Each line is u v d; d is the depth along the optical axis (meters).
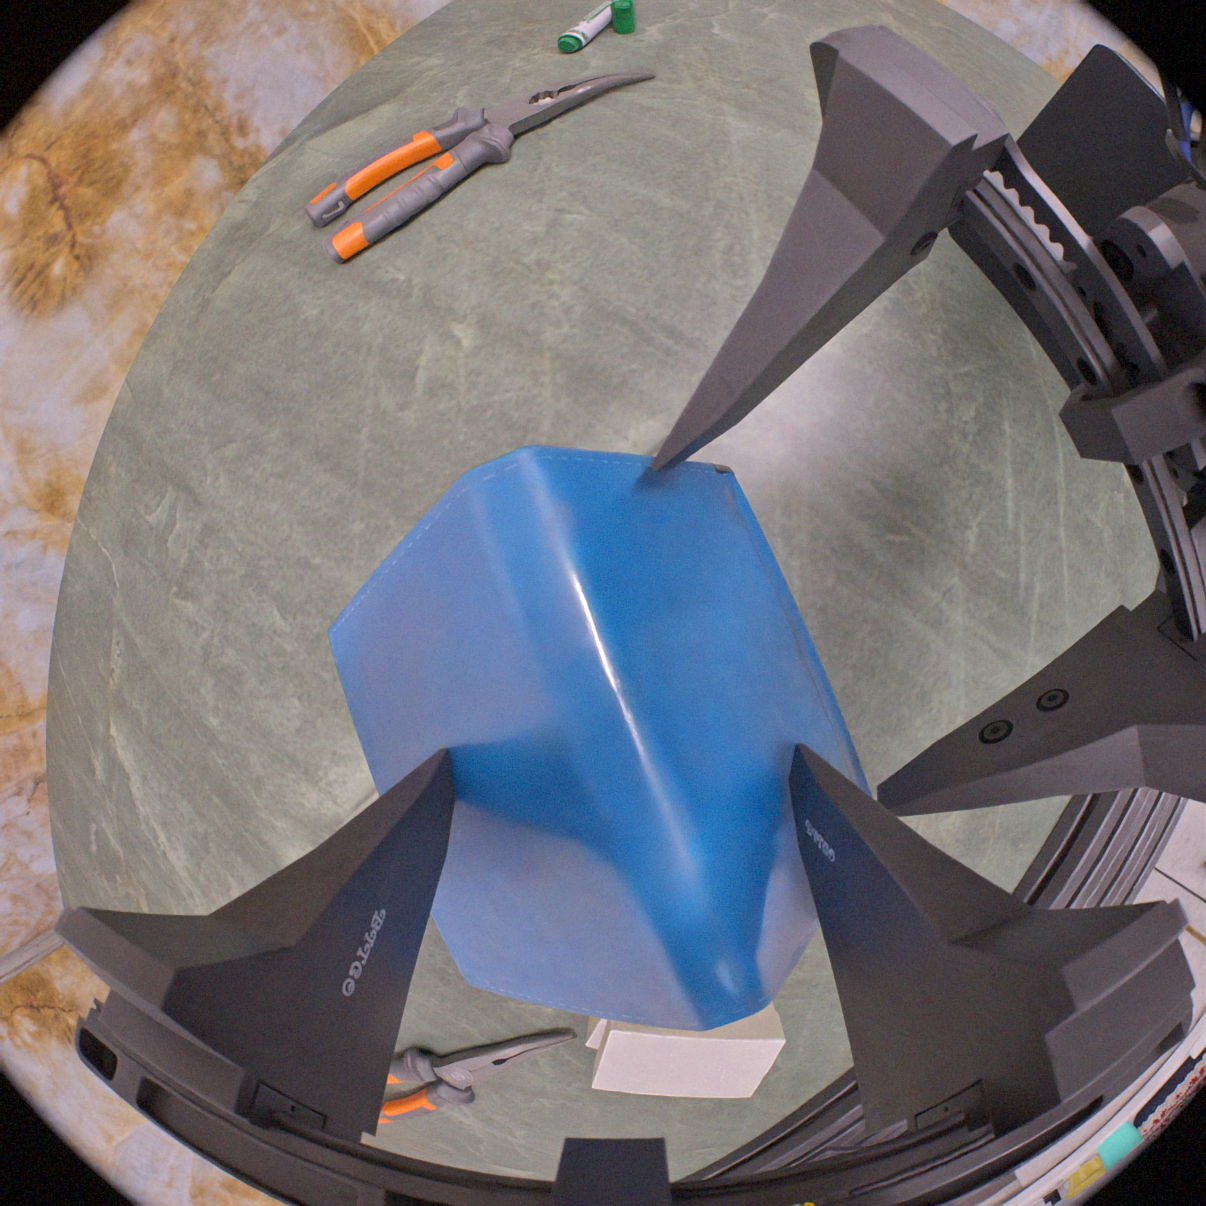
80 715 0.275
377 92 0.239
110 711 0.271
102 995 0.268
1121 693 0.069
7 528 0.193
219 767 0.264
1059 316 0.059
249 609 0.257
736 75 0.224
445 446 0.246
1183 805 0.184
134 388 0.259
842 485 0.235
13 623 0.222
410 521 0.249
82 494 0.267
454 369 0.244
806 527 0.237
